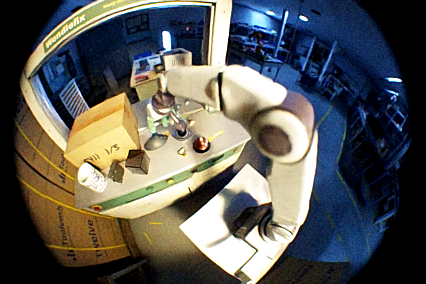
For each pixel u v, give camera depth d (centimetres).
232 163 85.0
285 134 9.1
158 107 28.1
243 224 46.0
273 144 10.6
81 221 29.1
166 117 40.4
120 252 43.7
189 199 105.8
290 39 459.5
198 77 15.2
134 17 176.2
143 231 78.4
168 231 83.3
